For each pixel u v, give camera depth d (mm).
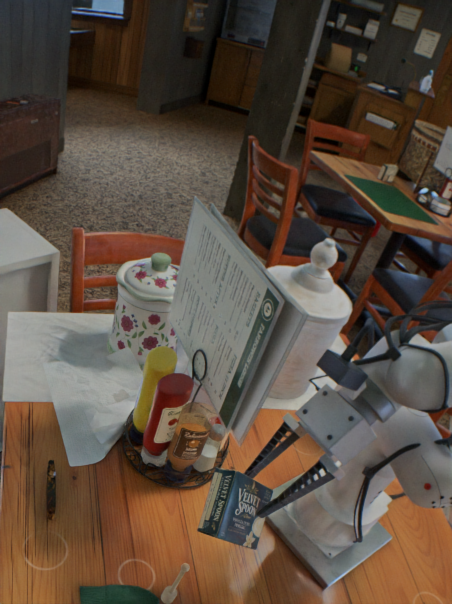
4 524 815
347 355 507
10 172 3132
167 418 780
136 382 1028
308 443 959
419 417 591
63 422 951
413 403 489
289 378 976
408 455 582
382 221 1792
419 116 4418
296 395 1024
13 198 3223
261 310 563
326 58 4279
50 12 2766
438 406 483
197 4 3994
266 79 2451
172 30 4070
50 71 3167
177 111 5074
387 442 619
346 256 2111
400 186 2095
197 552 802
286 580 780
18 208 3126
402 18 3723
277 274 902
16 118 2839
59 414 963
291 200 1851
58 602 741
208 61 5079
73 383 1015
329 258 813
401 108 3248
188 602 751
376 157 3703
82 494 857
